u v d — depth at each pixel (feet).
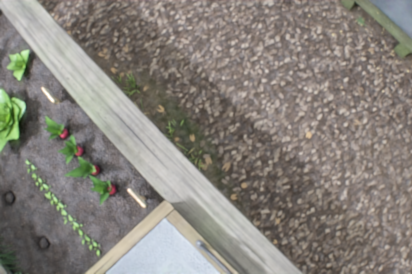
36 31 3.900
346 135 5.328
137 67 5.803
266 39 5.692
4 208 3.752
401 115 5.294
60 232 3.655
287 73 5.570
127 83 5.772
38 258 3.628
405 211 5.043
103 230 3.630
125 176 3.696
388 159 5.205
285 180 5.301
